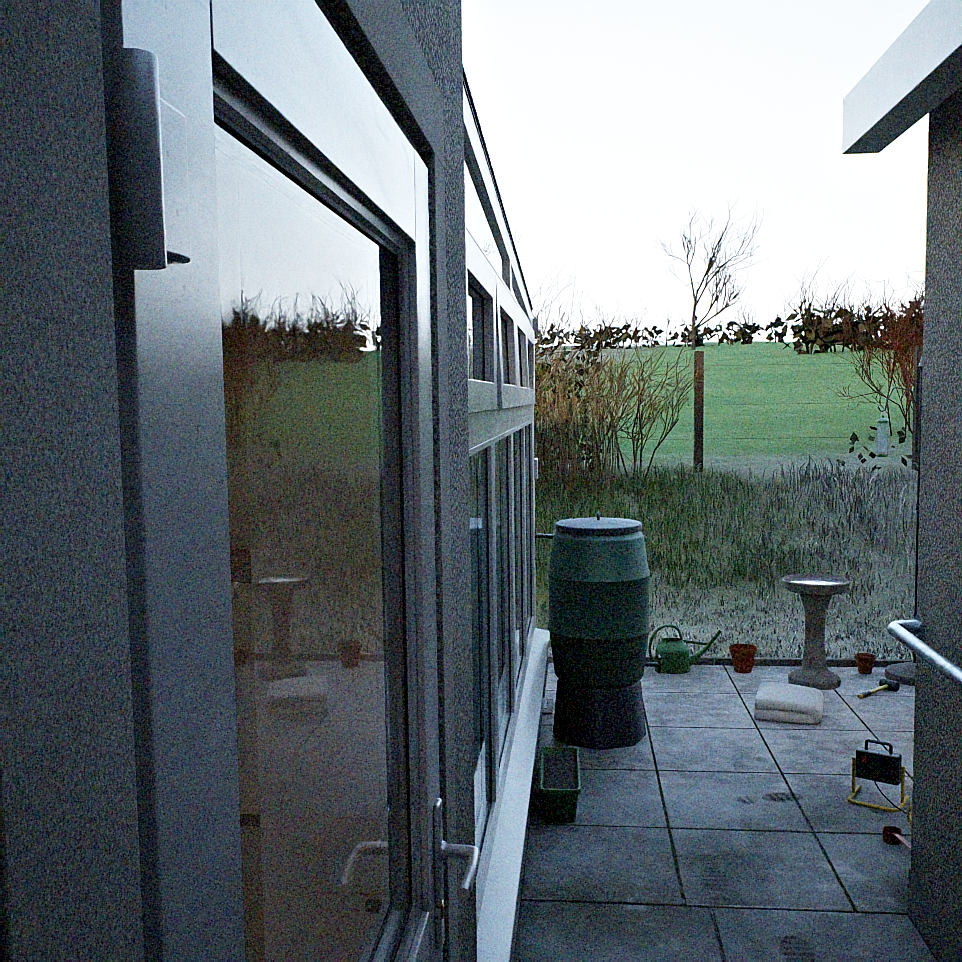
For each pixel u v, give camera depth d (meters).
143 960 0.485
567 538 4.906
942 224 2.978
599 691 4.910
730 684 5.987
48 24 0.403
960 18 2.254
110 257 0.455
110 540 0.453
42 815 0.395
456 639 1.755
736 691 5.851
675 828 4.017
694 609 7.901
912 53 2.577
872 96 2.929
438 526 1.541
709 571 8.370
